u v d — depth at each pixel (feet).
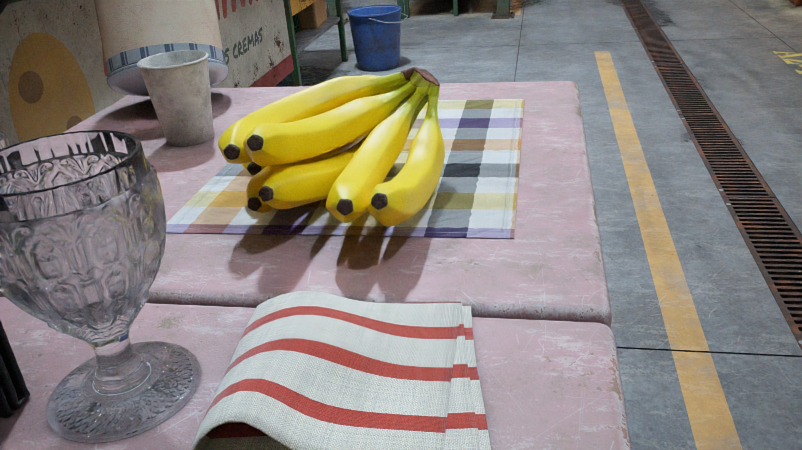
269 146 1.702
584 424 1.198
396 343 1.393
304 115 2.084
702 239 6.401
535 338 1.422
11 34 4.626
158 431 1.258
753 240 6.326
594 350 1.374
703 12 15.005
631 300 5.616
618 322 5.367
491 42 13.936
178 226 2.003
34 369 1.450
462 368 1.325
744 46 12.290
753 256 6.080
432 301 1.577
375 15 12.004
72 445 1.242
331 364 1.298
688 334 5.174
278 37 9.339
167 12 2.825
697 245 6.312
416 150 2.021
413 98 2.128
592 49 12.866
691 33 13.413
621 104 9.964
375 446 1.155
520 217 1.906
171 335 1.524
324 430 1.188
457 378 1.300
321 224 1.949
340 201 1.630
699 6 15.589
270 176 1.773
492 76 11.735
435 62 12.841
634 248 6.344
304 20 12.102
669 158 8.117
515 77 11.624
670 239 6.443
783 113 9.170
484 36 14.458
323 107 2.124
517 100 2.821
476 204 1.992
